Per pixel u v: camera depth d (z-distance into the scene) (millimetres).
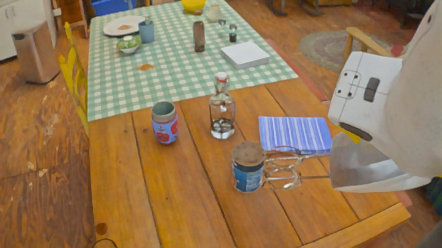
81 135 2194
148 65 1417
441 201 1505
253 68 1391
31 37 2373
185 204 887
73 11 3560
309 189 921
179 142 1065
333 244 785
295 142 1048
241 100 1227
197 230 826
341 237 799
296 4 4035
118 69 1402
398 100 196
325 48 3114
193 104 1209
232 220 849
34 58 2509
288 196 905
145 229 824
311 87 1819
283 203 888
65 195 1804
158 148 1044
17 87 2697
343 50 3100
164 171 974
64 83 2699
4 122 2313
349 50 2223
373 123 231
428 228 1595
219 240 805
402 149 207
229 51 1447
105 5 3214
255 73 1362
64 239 1580
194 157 1016
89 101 1232
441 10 110
